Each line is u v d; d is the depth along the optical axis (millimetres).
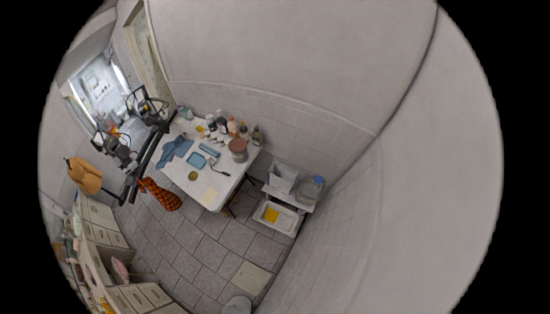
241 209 1354
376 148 445
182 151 820
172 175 723
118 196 1141
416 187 181
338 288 247
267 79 533
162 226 1156
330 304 217
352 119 491
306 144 744
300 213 1085
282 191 935
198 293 810
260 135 770
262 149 999
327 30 259
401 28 104
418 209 152
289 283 620
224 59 513
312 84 463
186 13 281
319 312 221
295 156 880
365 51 254
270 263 1069
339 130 564
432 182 132
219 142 814
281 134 777
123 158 370
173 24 339
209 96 775
